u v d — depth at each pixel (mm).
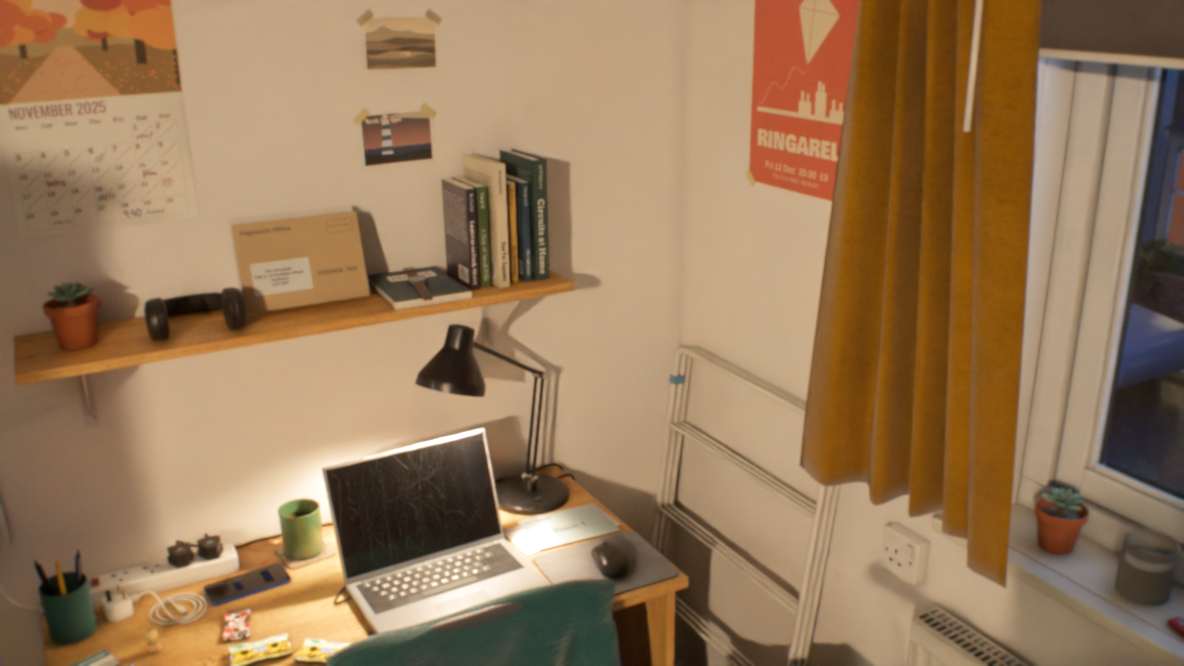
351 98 1919
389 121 1965
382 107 1953
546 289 1990
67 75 1671
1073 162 1582
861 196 1607
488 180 1941
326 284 1881
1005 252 1380
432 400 2189
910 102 1502
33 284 1740
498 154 2099
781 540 2236
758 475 2183
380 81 1936
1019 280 1377
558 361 2317
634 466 2514
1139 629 1436
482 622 1659
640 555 1987
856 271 1660
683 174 2329
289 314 1842
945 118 1474
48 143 1686
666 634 1978
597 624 1723
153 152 1774
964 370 1547
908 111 1506
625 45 2168
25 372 1576
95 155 1729
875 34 1507
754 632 2395
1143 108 1487
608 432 2445
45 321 1767
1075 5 1351
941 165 1499
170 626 1777
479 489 2007
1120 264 1568
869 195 1613
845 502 2021
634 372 2430
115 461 1897
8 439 1791
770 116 2017
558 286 2002
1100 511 1654
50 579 1745
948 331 1605
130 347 1683
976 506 1514
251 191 1878
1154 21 1257
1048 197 1603
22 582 1873
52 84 1664
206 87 1787
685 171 2319
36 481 1835
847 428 1783
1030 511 1770
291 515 2013
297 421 2053
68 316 1639
